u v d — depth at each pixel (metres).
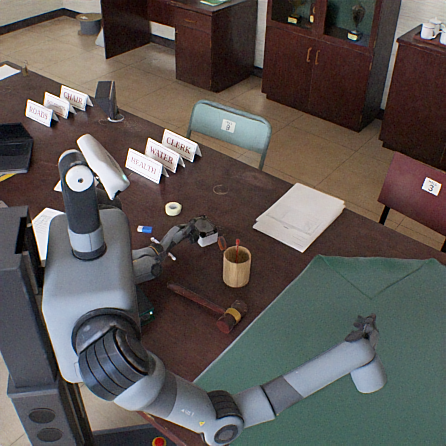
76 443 1.242
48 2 5.915
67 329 0.926
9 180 2.065
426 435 1.240
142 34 5.279
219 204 1.979
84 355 0.869
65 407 1.156
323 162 3.653
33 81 2.826
